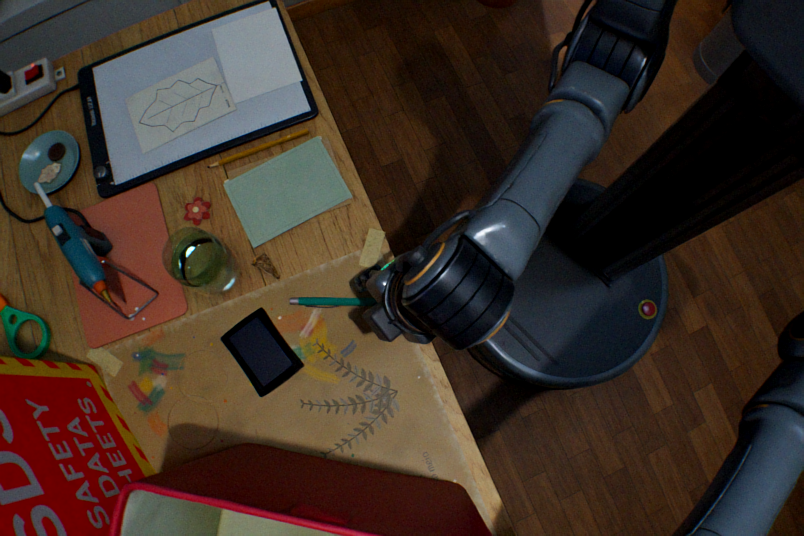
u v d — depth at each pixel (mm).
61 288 633
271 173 672
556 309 1136
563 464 1301
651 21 396
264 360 599
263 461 487
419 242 1436
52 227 535
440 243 365
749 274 1432
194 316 628
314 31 1598
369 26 1605
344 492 423
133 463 549
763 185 607
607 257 1075
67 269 639
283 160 676
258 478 407
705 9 1664
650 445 1314
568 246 1163
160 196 665
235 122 682
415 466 591
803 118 493
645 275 1158
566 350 1115
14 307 626
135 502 334
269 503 340
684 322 1395
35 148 668
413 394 611
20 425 410
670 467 1301
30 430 419
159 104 687
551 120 426
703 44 1542
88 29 785
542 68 1579
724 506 330
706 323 1395
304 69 714
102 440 521
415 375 616
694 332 1389
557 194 399
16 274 636
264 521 525
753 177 604
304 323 629
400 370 618
